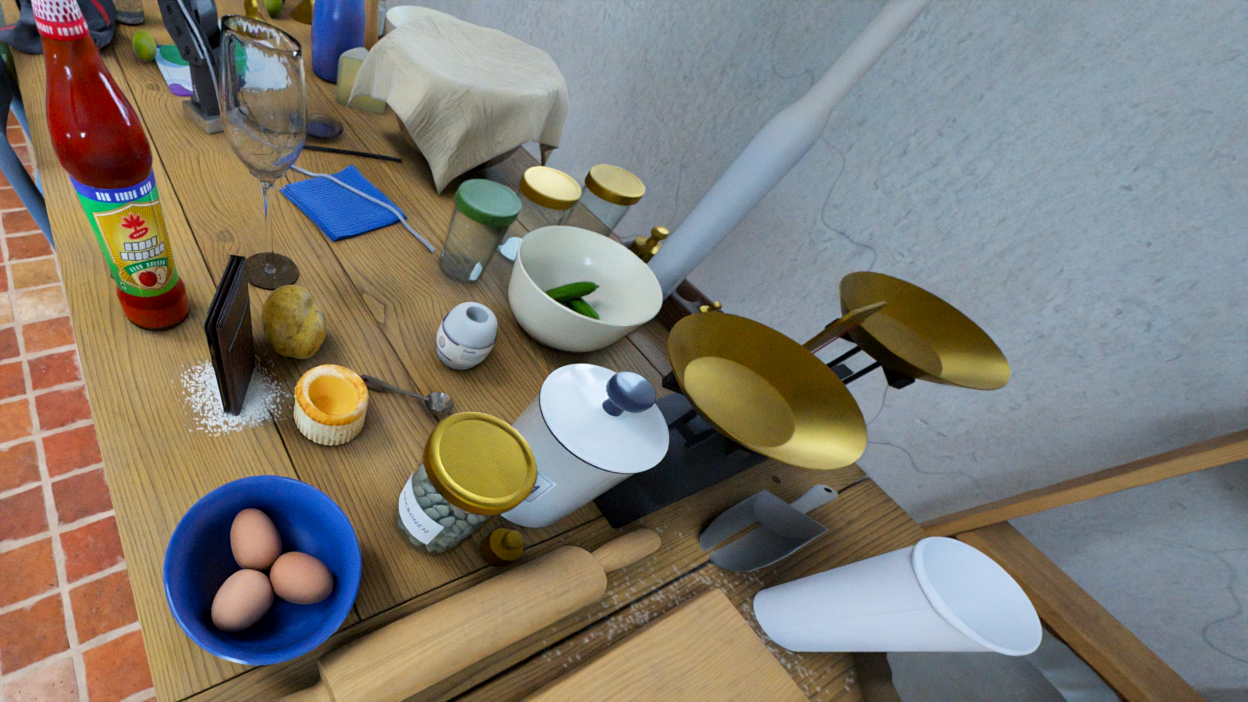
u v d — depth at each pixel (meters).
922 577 0.295
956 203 0.613
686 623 0.375
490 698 0.344
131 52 0.774
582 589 0.341
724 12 0.764
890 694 0.367
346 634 0.352
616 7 0.912
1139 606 0.582
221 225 0.575
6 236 1.584
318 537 0.361
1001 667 0.421
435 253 0.611
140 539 0.365
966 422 0.667
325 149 0.697
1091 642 0.537
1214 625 0.539
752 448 0.296
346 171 0.661
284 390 0.460
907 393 0.712
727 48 0.776
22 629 0.994
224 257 0.546
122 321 0.474
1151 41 0.466
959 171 0.601
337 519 0.331
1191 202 0.474
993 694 0.406
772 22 0.717
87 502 1.155
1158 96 0.471
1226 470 0.503
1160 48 0.463
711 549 0.439
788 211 0.772
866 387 0.754
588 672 0.344
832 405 0.341
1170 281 0.498
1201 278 0.482
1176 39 0.454
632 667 0.351
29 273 1.511
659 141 0.918
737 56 0.768
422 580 0.382
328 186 0.643
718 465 0.416
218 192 0.609
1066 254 0.550
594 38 0.969
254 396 0.451
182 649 0.330
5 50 0.979
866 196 0.685
